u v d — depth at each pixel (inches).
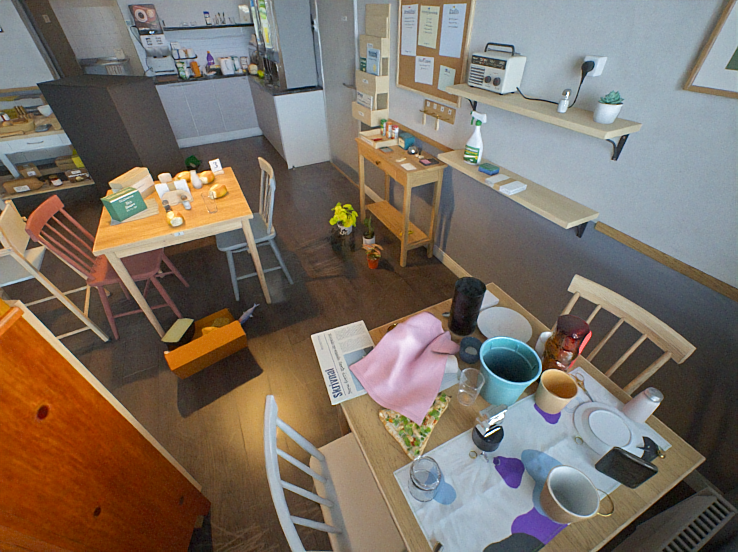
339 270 105.72
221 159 182.35
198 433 66.90
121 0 167.84
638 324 45.12
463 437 36.37
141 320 91.15
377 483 33.28
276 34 137.15
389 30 95.59
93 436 33.58
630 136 50.26
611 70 49.88
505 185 64.63
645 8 44.28
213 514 56.29
